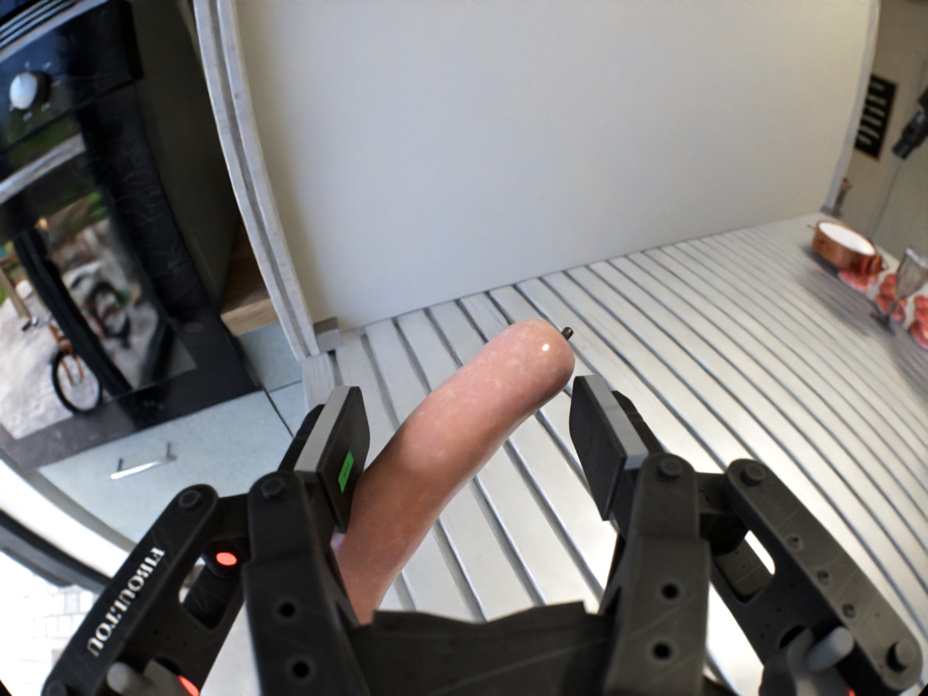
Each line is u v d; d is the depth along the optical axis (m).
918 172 1.254
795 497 0.051
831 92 0.537
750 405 0.338
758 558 0.058
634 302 0.481
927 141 1.077
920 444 0.246
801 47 0.418
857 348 0.390
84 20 0.154
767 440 0.302
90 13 0.153
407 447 0.092
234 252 0.598
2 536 0.365
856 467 0.254
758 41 0.387
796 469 0.271
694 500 0.057
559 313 0.465
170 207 0.336
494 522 0.284
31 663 0.401
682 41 0.358
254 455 0.662
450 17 0.271
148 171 0.298
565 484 0.294
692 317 0.454
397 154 0.344
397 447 0.093
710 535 0.061
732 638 0.175
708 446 0.310
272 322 0.499
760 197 0.655
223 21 0.180
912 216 1.431
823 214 0.861
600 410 0.087
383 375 0.394
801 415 0.318
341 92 0.283
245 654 0.739
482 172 0.394
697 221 0.606
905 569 0.153
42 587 0.663
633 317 0.456
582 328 0.442
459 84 0.320
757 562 0.057
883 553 0.176
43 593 0.646
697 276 0.540
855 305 0.476
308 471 0.071
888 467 0.241
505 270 0.496
